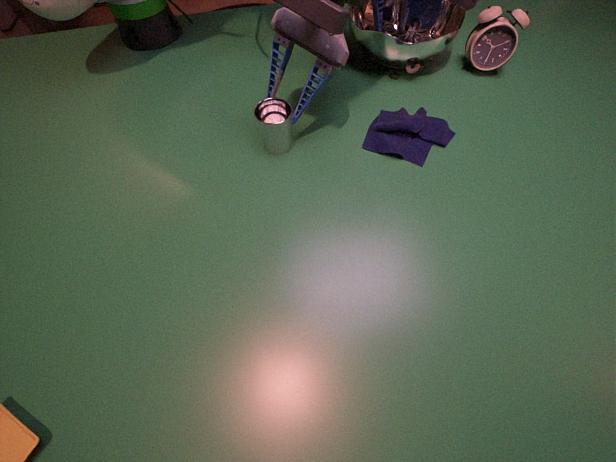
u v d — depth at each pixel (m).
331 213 0.447
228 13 0.756
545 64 0.646
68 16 0.487
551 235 0.428
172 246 0.419
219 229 0.433
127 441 0.304
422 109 0.535
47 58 0.658
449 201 0.458
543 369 0.339
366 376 0.336
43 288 0.387
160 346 0.352
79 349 0.349
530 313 0.371
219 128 0.540
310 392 0.328
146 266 0.403
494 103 0.577
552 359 0.344
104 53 0.666
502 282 0.392
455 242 0.422
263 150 0.512
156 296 0.382
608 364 0.341
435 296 0.383
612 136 0.533
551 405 0.321
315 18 0.328
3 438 0.300
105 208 0.451
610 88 0.605
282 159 0.502
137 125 0.545
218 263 0.406
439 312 0.372
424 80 0.613
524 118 0.556
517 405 0.321
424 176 0.483
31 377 0.334
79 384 0.331
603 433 0.307
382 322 0.366
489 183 0.476
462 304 0.377
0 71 0.634
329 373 0.337
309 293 0.385
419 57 0.561
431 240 0.424
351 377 0.335
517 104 0.576
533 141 0.525
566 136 0.532
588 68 0.640
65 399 0.323
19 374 0.335
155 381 0.333
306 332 0.360
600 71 0.635
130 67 0.637
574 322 0.366
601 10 0.777
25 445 0.297
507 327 0.363
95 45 0.683
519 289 0.387
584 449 0.300
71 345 0.352
